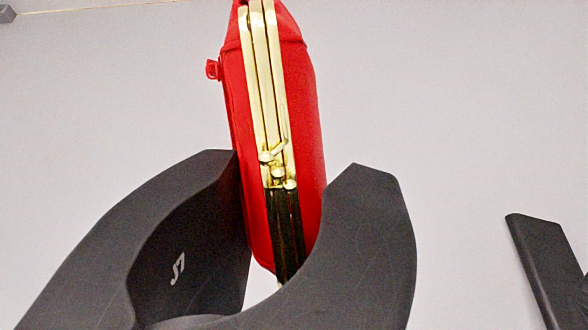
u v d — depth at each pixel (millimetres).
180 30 716
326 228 97
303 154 130
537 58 582
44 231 519
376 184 120
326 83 604
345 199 110
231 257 141
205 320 90
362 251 90
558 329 367
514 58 587
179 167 127
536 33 610
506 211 461
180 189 113
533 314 399
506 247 439
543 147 501
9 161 593
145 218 100
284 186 114
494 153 505
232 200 138
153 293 99
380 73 602
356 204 108
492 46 606
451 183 489
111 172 559
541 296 388
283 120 117
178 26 723
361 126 552
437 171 500
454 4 668
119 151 578
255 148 128
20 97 668
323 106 580
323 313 76
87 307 78
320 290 80
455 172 496
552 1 645
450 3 671
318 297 79
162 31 721
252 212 141
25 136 617
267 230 135
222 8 737
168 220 103
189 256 117
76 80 675
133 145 582
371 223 100
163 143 577
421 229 461
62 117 630
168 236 104
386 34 648
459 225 459
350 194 113
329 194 112
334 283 82
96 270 86
